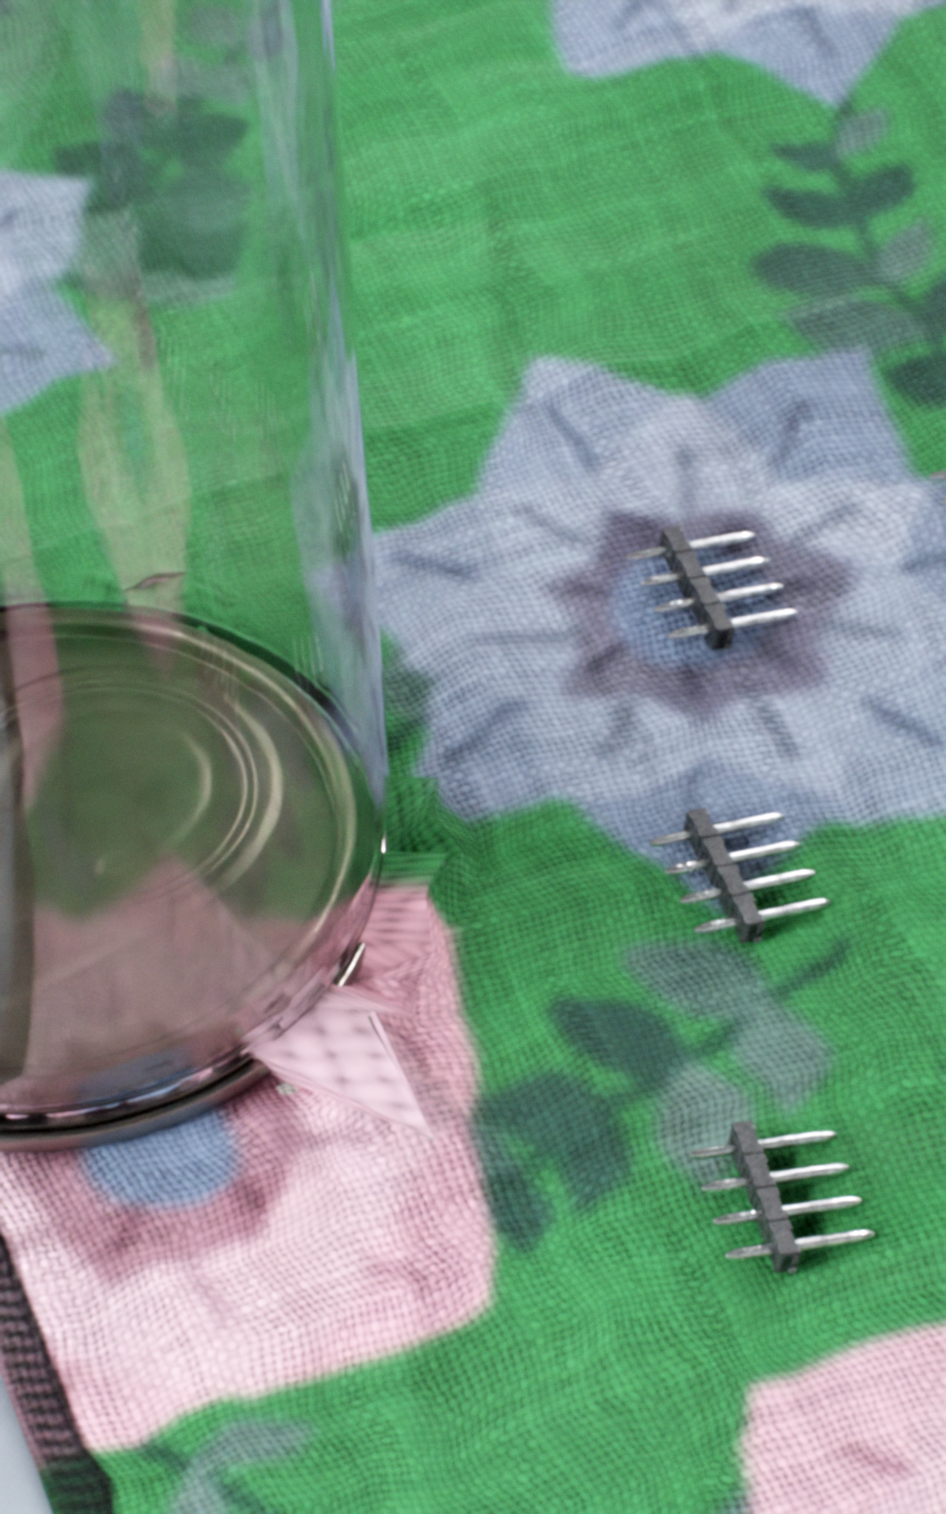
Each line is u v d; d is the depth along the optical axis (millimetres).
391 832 400
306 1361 366
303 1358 367
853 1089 383
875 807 402
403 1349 367
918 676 412
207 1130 381
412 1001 385
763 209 451
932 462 429
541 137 459
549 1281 371
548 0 472
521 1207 375
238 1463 360
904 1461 359
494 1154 378
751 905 391
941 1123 380
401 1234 373
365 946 390
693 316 441
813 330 439
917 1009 388
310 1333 368
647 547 423
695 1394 364
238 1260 373
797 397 434
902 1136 379
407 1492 358
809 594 418
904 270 444
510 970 389
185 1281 371
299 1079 380
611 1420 362
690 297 443
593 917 394
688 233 449
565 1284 370
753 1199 374
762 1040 386
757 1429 362
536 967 390
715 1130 380
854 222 450
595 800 403
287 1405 364
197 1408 364
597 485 427
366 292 445
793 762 406
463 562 421
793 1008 388
